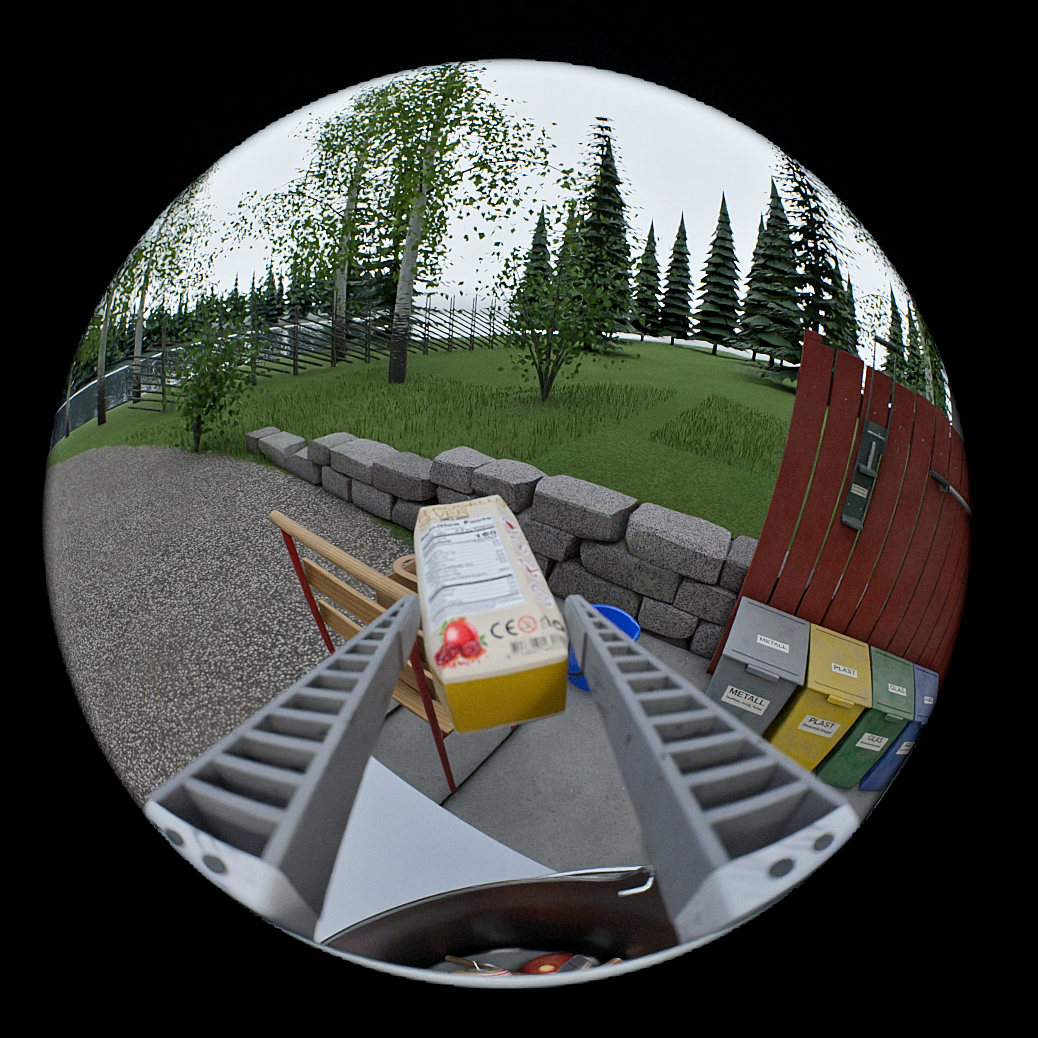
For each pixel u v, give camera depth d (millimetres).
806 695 1145
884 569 1187
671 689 90
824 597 1380
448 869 401
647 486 2404
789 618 1432
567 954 242
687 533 1881
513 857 424
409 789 503
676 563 1861
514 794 1292
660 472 2636
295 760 62
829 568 1341
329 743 64
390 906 336
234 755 58
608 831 1159
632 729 76
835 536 1296
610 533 2003
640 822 64
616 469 2601
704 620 1909
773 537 1450
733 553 1755
